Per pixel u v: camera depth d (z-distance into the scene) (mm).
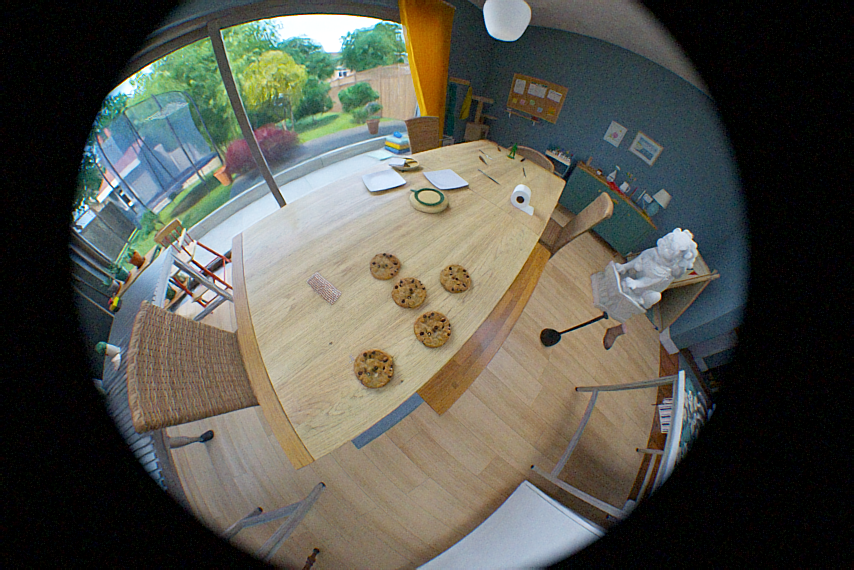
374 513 306
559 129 1625
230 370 401
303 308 425
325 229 617
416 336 393
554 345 958
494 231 637
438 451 598
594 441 401
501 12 284
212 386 274
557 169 2006
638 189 1053
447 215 682
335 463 508
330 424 252
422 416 741
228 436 411
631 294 812
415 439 650
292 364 327
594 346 887
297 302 434
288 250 550
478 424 691
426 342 379
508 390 807
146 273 309
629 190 1178
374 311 436
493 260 549
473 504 334
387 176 860
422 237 602
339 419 263
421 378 336
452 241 595
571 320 1066
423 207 680
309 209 696
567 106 1324
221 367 369
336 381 319
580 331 994
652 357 614
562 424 577
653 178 802
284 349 347
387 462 549
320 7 422
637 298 760
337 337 386
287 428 224
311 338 376
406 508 343
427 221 655
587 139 1374
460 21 936
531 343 991
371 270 501
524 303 737
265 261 515
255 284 455
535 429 606
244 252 535
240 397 347
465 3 729
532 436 579
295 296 445
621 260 1506
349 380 324
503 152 1321
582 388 659
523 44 1112
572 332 1000
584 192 1585
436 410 472
